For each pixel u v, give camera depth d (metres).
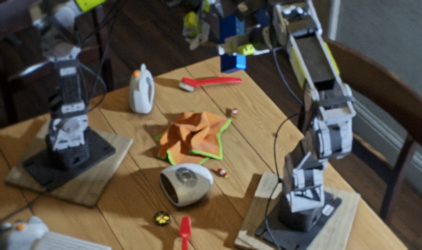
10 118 2.484
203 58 3.572
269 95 3.400
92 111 2.175
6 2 2.302
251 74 3.498
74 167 1.989
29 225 1.758
